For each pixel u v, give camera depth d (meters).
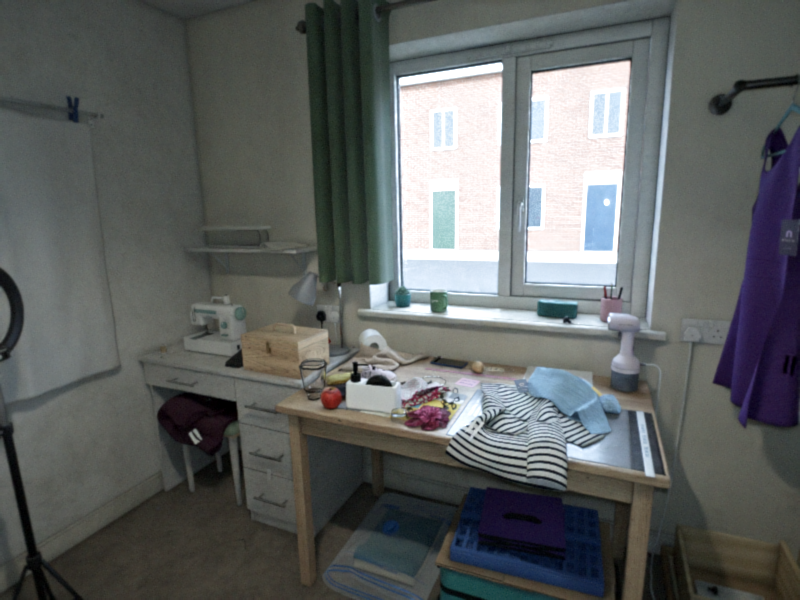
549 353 1.893
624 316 1.591
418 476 2.277
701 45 1.494
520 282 2.108
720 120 1.511
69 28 1.848
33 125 1.697
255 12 2.160
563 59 1.863
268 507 2.032
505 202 2.056
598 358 1.816
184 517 2.151
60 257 1.829
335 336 2.324
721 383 1.507
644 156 1.801
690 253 1.619
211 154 2.433
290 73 2.145
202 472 2.527
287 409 1.565
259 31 2.171
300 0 2.053
